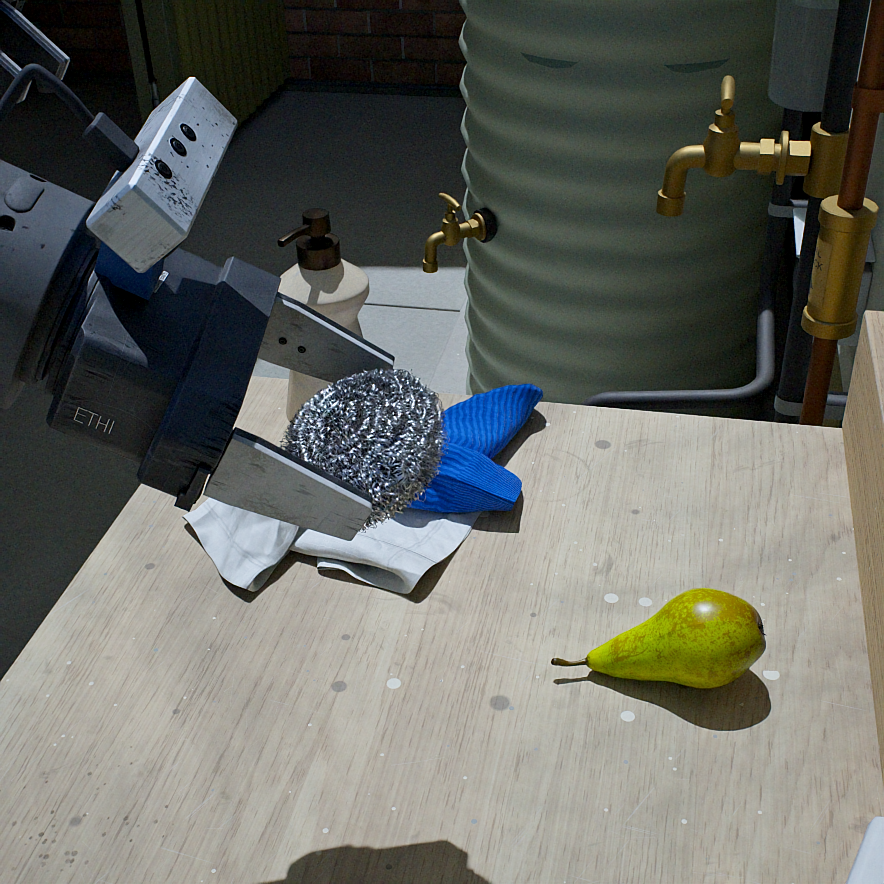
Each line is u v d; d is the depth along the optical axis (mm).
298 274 831
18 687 691
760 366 1574
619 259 1928
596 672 687
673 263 1926
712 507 813
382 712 666
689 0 1697
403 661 699
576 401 2108
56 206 431
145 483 435
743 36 1738
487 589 750
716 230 1912
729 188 1883
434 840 594
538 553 778
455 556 778
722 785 617
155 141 400
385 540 773
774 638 705
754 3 1733
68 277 432
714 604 646
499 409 871
